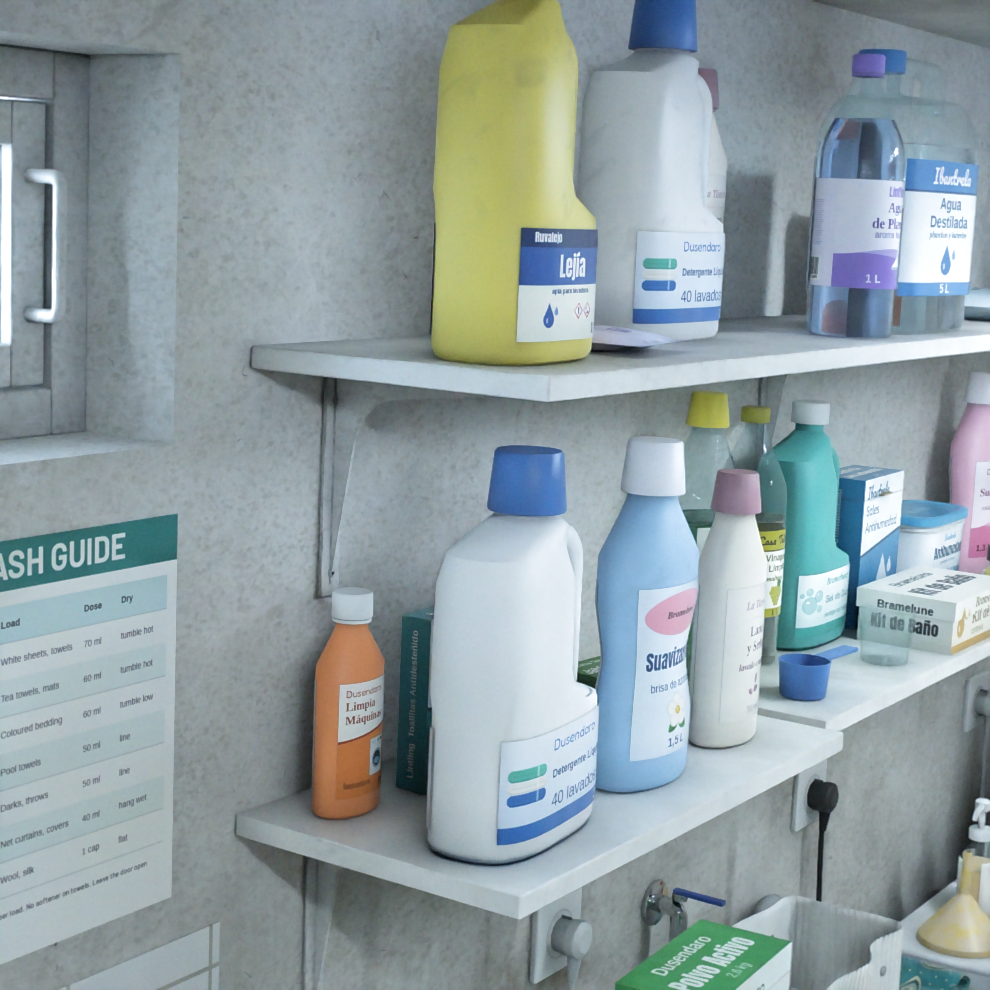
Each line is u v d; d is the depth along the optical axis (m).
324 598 1.538
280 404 1.462
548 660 1.384
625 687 1.558
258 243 1.418
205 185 1.363
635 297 1.597
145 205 1.359
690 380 1.441
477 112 1.313
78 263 1.390
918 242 1.886
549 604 1.377
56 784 1.311
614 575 1.538
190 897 1.445
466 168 1.322
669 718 1.582
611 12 1.793
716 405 1.907
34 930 1.311
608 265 1.601
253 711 1.481
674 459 1.560
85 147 1.382
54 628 1.292
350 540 1.557
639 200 1.584
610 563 1.540
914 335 1.902
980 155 2.654
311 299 1.477
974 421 2.579
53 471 1.275
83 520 1.303
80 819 1.335
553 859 1.404
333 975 1.612
